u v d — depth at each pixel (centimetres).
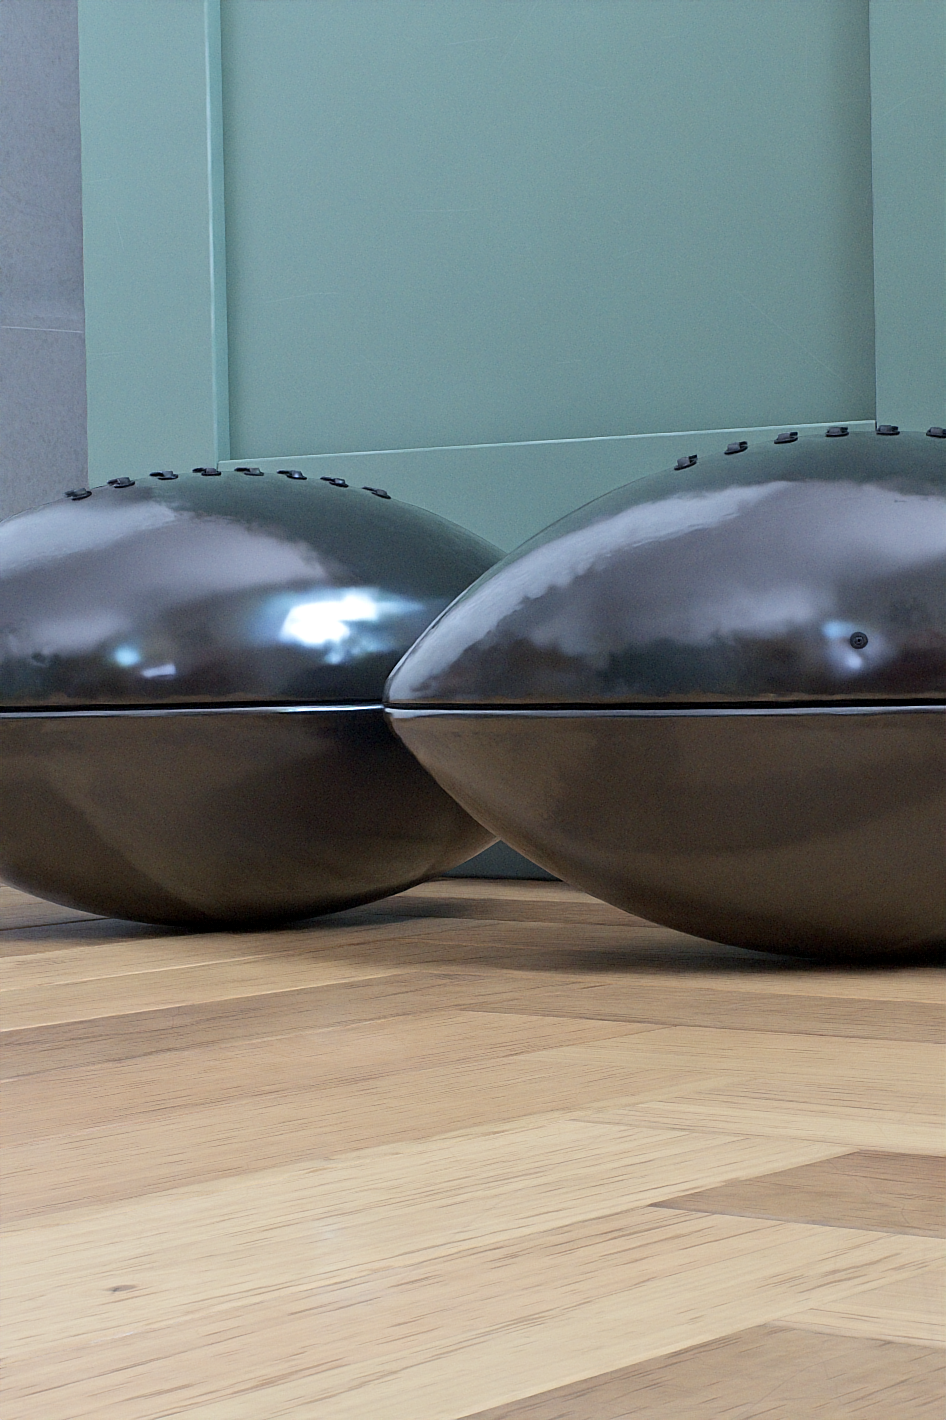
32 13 157.6
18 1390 43.9
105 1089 72.6
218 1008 87.8
